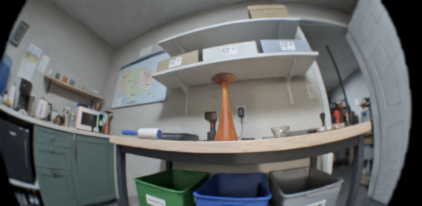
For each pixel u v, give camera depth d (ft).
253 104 2.926
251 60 2.258
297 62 2.103
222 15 3.953
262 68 2.497
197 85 3.424
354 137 0.742
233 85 3.199
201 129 3.201
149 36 5.053
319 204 0.825
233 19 3.746
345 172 3.897
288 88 2.657
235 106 3.059
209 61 2.420
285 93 2.713
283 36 2.640
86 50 4.219
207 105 3.301
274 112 2.715
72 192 1.927
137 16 4.318
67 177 1.971
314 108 2.370
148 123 3.801
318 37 6.389
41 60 1.829
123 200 1.522
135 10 3.967
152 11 4.220
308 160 2.159
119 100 4.567
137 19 4.487
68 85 3.094
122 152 1.779
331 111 6.440
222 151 1.165
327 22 2.472
